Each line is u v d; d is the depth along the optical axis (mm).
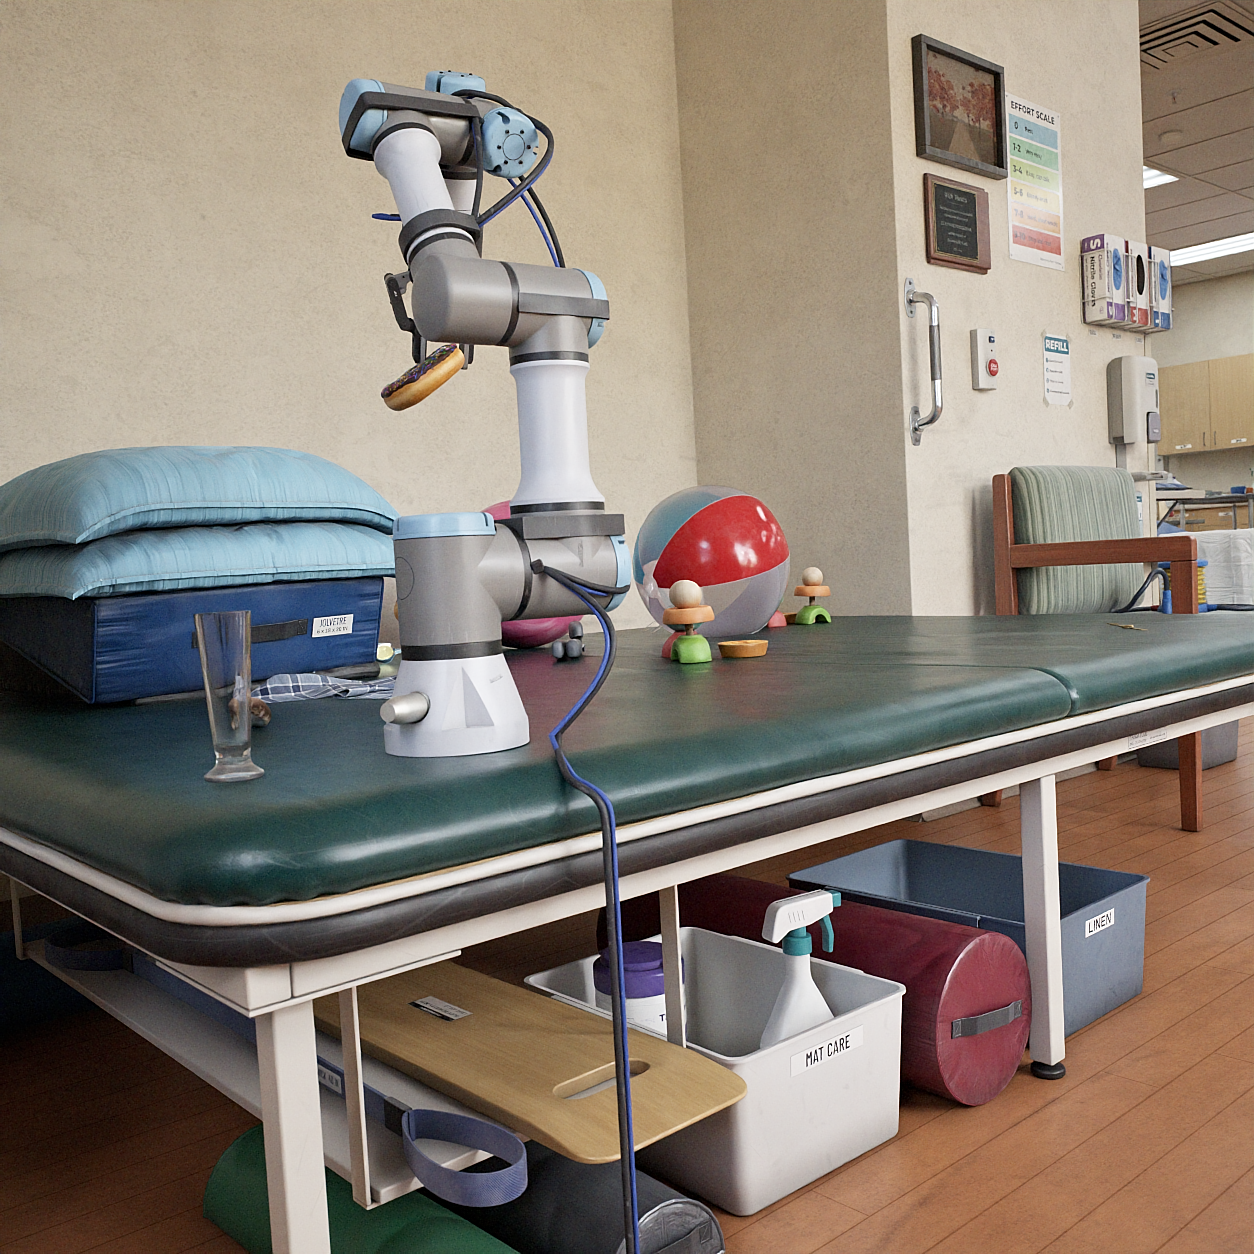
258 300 2602
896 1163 1323
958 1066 1415
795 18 3070
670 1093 1112
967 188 3052
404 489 2838
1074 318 3435
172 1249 1233
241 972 827
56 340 2337
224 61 2550
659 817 1030
